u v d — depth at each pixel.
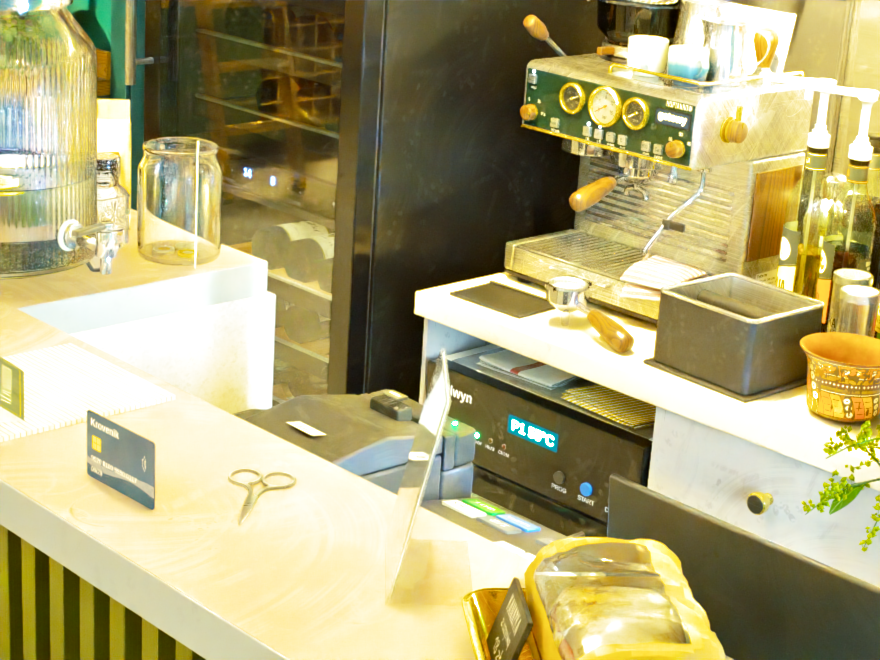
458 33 2.863
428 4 2.799
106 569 1.232
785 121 2.725
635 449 2.540
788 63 2.903
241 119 3.110
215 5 3.190
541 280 2.840
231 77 3.260
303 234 3.238
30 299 1.746
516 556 1.253
